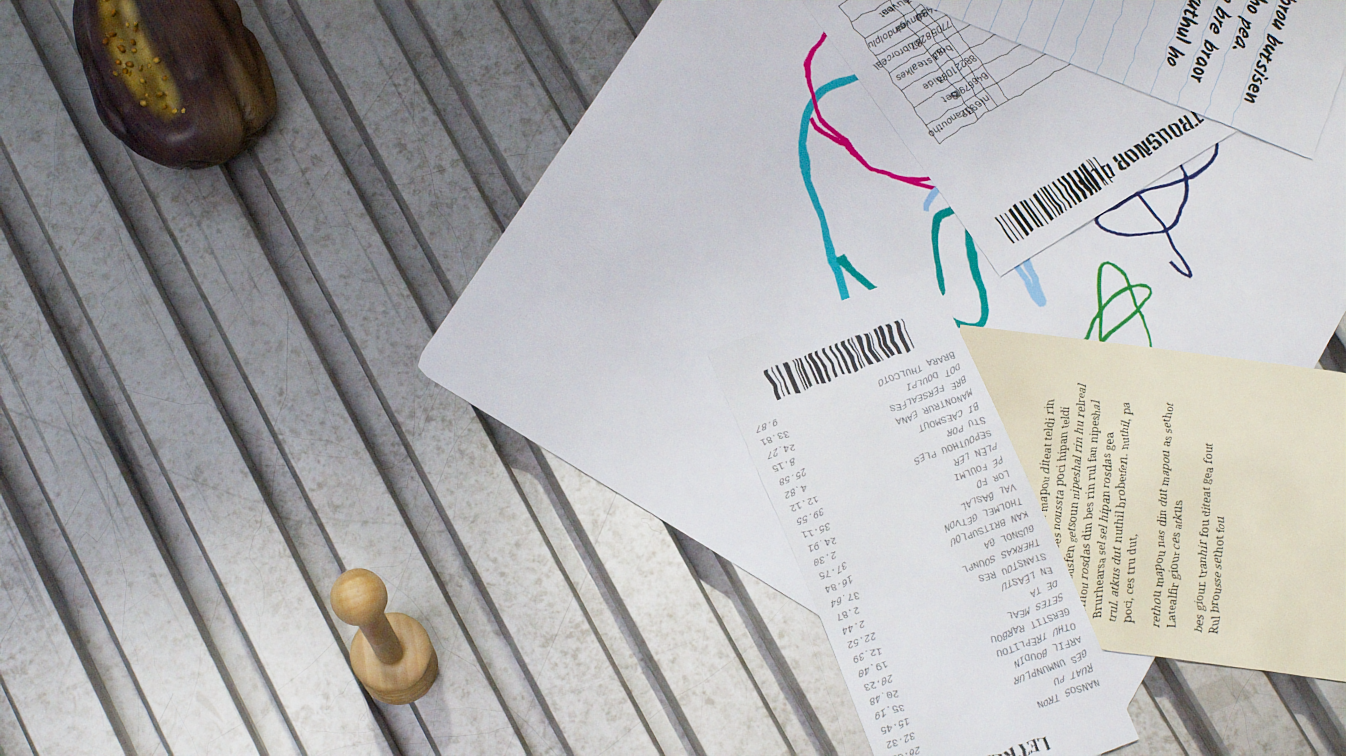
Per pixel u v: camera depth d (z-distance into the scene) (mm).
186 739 548
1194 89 606
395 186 592
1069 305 588
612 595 566
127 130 575
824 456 573
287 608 558
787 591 563
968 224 593
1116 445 576
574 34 606
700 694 556
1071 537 569
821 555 566
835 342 582
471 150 608
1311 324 589
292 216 588
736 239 590
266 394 574
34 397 572
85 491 565
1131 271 591
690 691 556
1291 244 595
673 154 596
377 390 576
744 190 594
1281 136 603
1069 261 591
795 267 588
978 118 601
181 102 572
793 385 578
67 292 592
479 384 576
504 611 560
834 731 554
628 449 573
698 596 563
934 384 580
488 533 566
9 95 595
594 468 571
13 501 568
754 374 579
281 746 560
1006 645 560
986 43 608
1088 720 556
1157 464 576
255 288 582
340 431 572
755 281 587
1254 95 606
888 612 562
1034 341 584
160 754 559
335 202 590
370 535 564
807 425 575
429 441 572
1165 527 571
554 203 591
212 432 571
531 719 564
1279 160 602
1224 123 603
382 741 550
